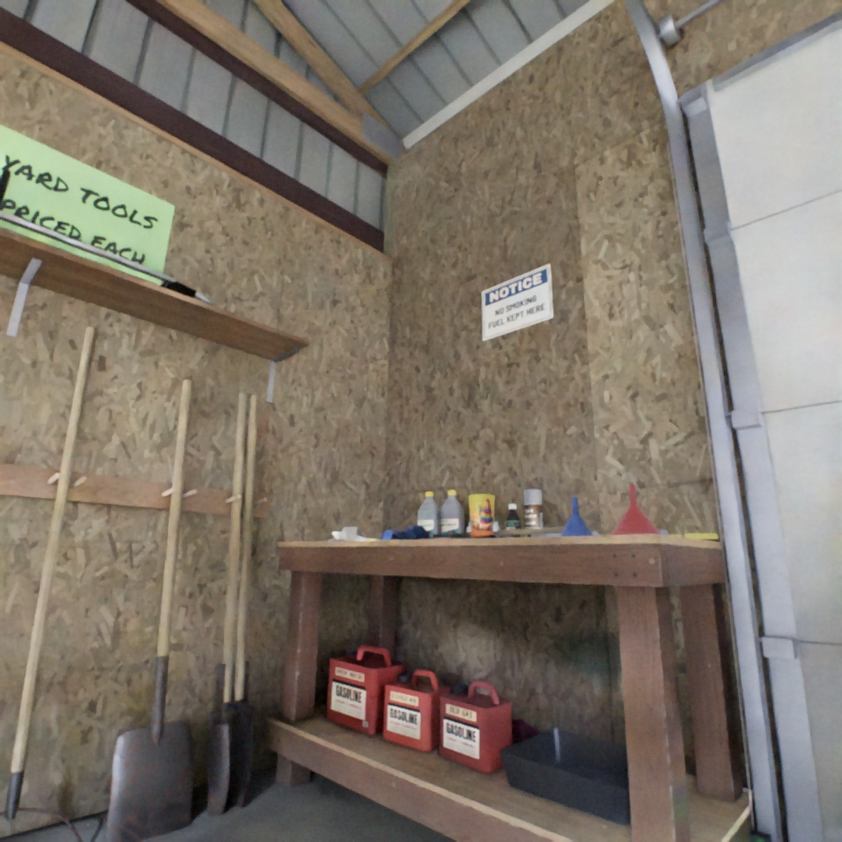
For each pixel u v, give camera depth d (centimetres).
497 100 266.1
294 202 268.7
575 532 130.2
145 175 202.9
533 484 204.6
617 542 115.0
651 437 176.2
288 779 183.3
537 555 129.5
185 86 240.1
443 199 279.8
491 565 138.3
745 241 160.6
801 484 137.8
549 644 186.1
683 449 168.1
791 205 153.3
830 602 128.3
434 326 263.8
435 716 164.6
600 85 221.8
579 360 201.7
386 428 273.3
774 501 141.1
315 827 155.8
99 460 174.5
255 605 205.3
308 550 196.6
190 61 244.0
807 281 146.4
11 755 144.3
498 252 243.5
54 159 179.6
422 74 307.2
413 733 163.8
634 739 108.5
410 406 263.9
